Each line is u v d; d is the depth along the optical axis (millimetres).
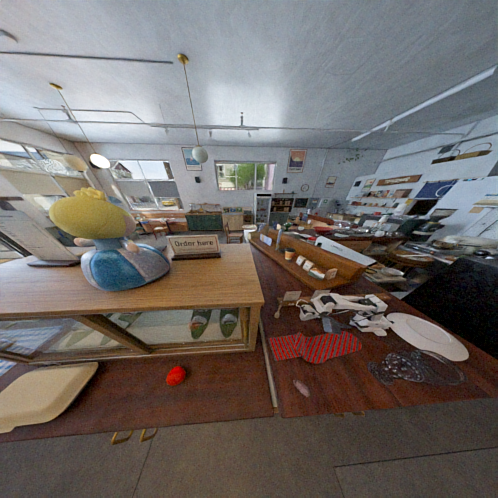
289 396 345
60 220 230
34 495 634
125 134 3426
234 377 470
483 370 398
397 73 1732
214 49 1456
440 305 690
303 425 831
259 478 674
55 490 645
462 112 2519
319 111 2498
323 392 353
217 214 5102
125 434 798
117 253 290
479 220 1573
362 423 838
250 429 816
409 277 1881
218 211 5486
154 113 2567
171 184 4805
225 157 4327
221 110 2475
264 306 631
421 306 764
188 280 359
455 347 441
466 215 2151
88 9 1147
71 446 759
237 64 1619
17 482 663
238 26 1260
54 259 446
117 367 497
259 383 455
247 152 4276
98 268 277
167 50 1466
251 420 849
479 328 580
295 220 4517
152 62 1586
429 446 761
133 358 512
